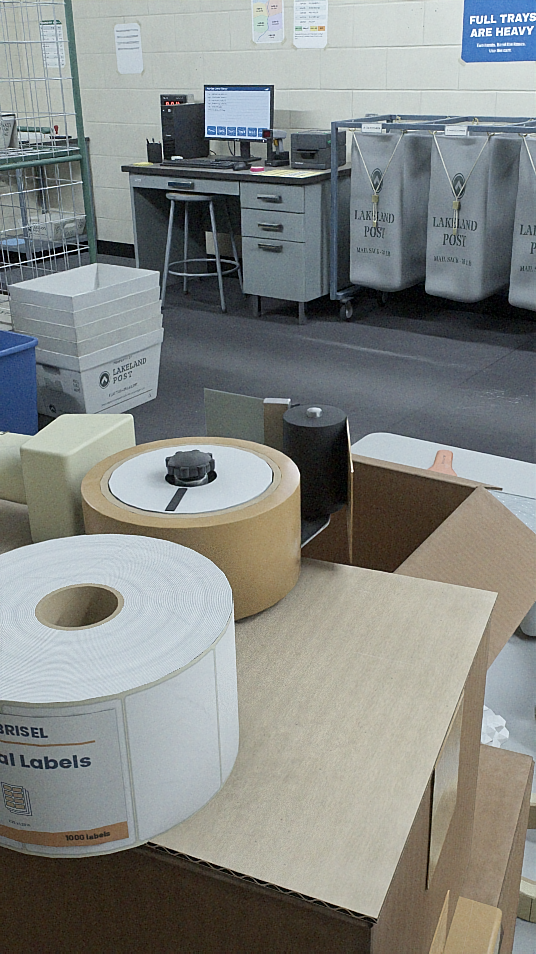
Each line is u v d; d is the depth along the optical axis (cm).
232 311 514.7
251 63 529.9
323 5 492.3
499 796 54.1
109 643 29.9
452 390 389.3
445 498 98.2
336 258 473.9
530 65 441.2
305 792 32.1
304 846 29.9
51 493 46.4
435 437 343.2
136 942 32.5
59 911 33.6
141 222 530.7
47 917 34.0
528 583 87.9
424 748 34.0
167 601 32.1
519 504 126.2
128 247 634.4
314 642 40.1
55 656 29.3
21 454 46.2
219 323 492.7
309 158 475.3
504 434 344.3
